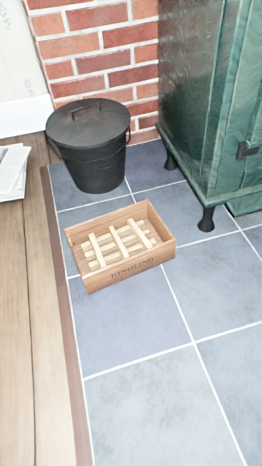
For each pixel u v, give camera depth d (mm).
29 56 1357
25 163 1390
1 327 913
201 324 872
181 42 821
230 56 634
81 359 833
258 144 790
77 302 939
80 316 910
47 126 1098
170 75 950
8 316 934
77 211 1187
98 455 705
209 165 847
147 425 731
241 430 717
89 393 781
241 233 1068
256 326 861
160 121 1176
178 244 1054
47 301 956
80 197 1237
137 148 1423
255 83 692
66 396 786
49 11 1013
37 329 901
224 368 797
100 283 935
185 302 917
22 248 1096
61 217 1172
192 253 1027
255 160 864
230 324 868
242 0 569
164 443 709
